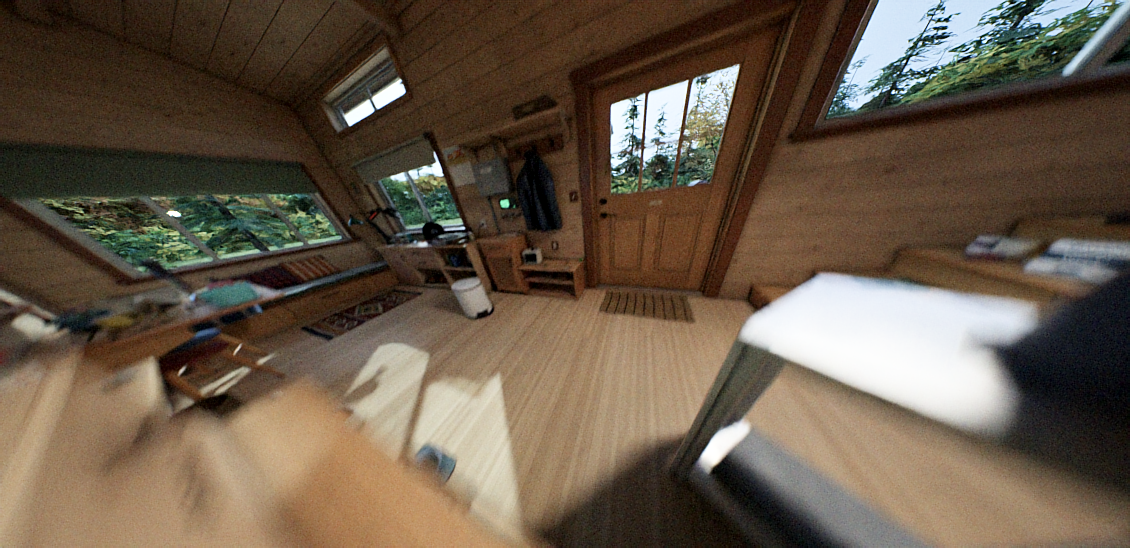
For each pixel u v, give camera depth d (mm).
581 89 1266
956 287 926
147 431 149
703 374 1034
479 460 801
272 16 1461
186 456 185
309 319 2247
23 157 1355
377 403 1111
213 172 1955
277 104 2281
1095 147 781
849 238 1181
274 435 257
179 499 140
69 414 150
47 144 1418
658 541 567
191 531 125
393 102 1816
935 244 1068
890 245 1133
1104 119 748
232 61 1802
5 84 1315
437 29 1399
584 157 1469
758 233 1333
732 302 1587
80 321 1003
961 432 189
